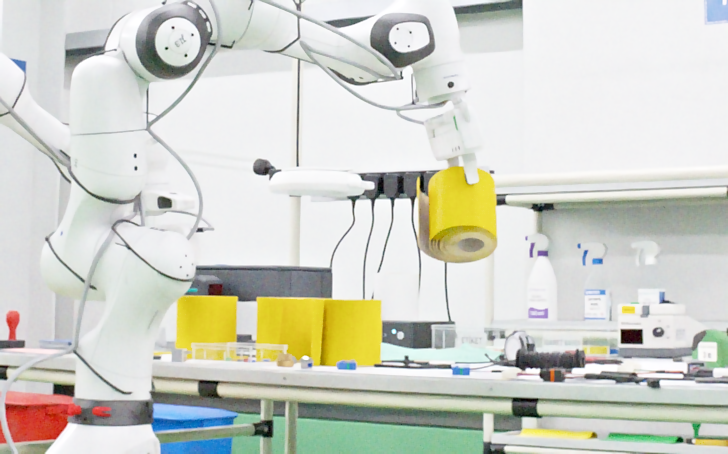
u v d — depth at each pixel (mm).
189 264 2176
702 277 4564
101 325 2166
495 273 5179
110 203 2215
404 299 3354
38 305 6164
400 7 2453
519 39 5264
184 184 6038
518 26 5274
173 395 5912
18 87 2654
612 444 4279
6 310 6099
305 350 2731
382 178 3572
